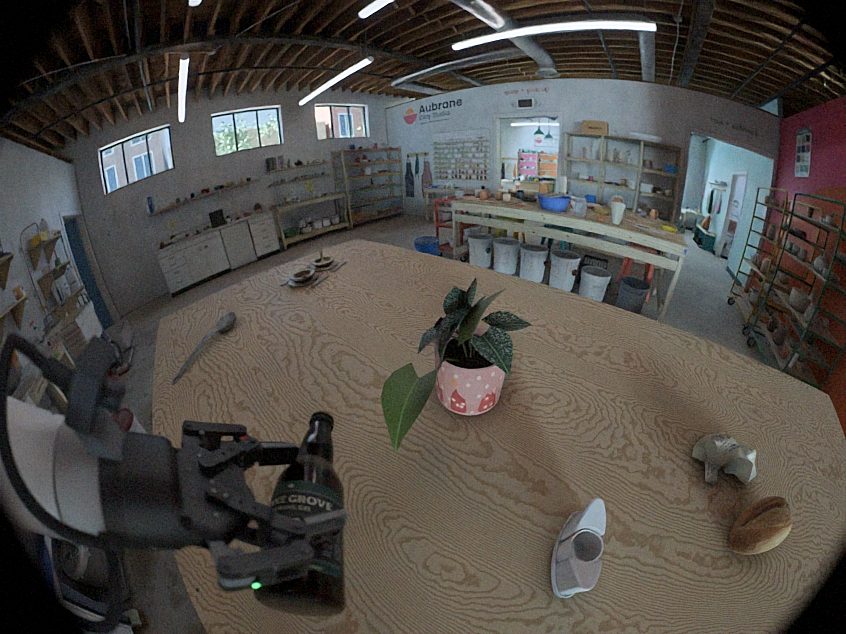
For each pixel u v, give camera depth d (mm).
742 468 215
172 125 2581
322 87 3303
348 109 5264
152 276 3235
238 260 4148
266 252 4521
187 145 2979
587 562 188
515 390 517
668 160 2756
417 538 284
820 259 603
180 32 983
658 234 1732
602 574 200
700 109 1987
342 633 158
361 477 367
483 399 446
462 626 174
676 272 1670
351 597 205
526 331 691
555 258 2513
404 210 7022
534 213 2334
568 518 274
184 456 117
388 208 6823
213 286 3578
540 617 170
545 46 2689
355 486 353
